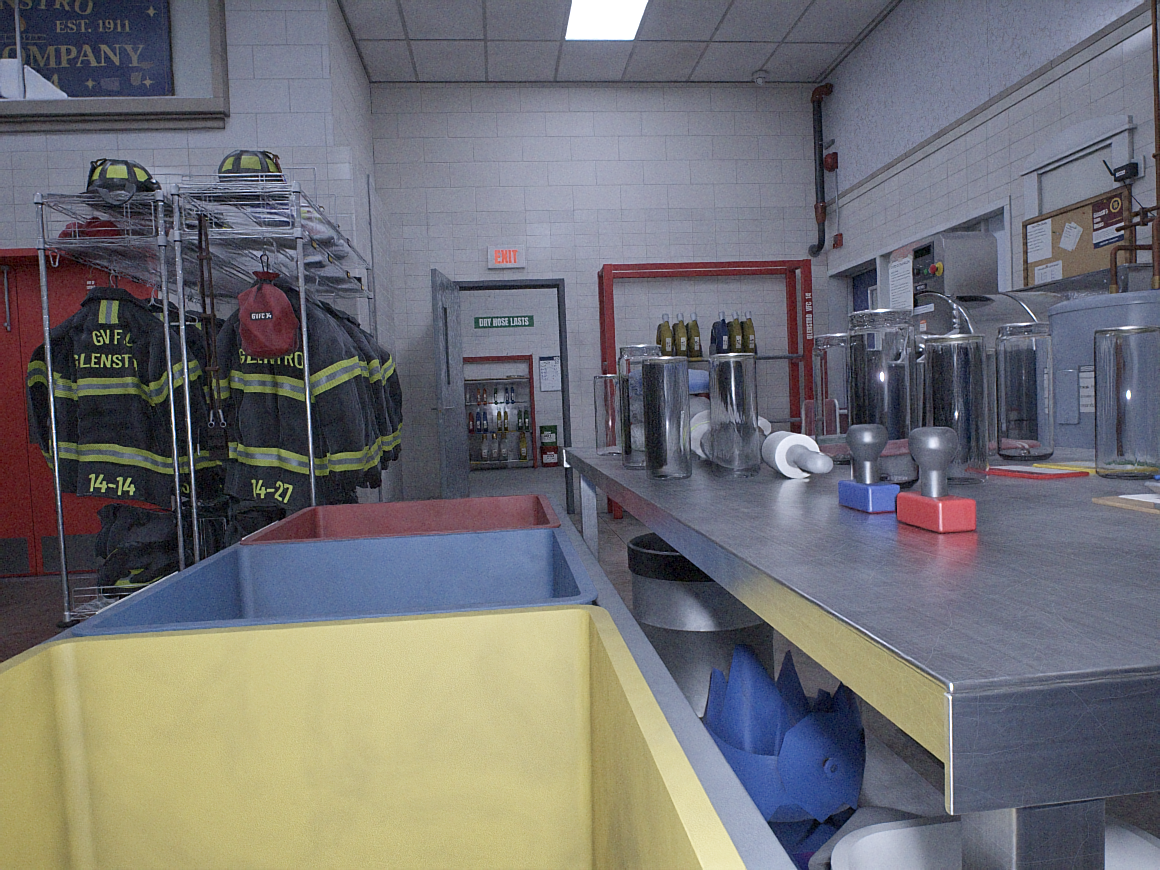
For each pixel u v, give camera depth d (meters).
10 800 0.617
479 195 6.981
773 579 0.417
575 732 0.752
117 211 3.563
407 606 1.227
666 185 7.155
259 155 3.375
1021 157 4.565
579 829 0.753
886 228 6.193
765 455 0.979
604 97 7.063
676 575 1.928
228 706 0.719
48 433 3.492
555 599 0.791
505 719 0.745
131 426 3.417
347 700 0.730
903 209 5.921
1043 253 4.399
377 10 5.614
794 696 1.594
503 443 12.703
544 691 0.749
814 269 7.329
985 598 0.353
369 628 0.732
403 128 6.889
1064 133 4.167
